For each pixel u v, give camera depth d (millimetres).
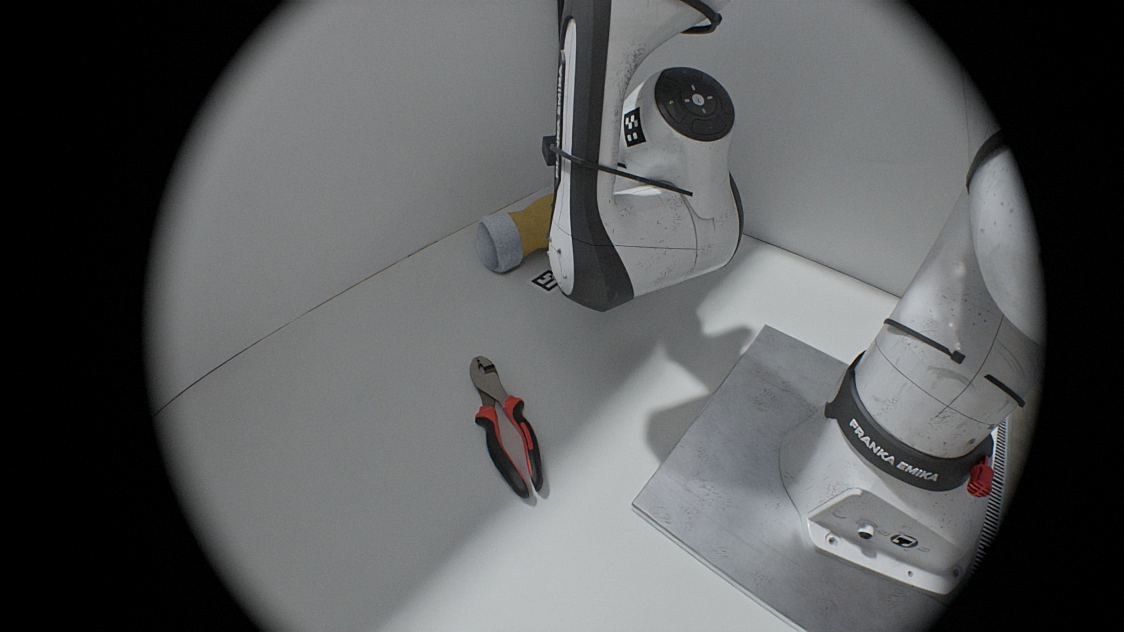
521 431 423
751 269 662
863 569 318
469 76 625
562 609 320
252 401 471
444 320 578
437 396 481
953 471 252
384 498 388
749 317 577
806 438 367
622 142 334
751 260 680
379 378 501
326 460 416
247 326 527
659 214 317
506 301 607
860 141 528
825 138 558
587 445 433
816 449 345
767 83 566
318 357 527
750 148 643
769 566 329
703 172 305
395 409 467
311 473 404
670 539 362
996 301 139
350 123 519
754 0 507
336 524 366
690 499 376
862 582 312
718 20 233
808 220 647
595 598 326
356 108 516
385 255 663
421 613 314
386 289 632
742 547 342
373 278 654
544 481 404
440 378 501
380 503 384
